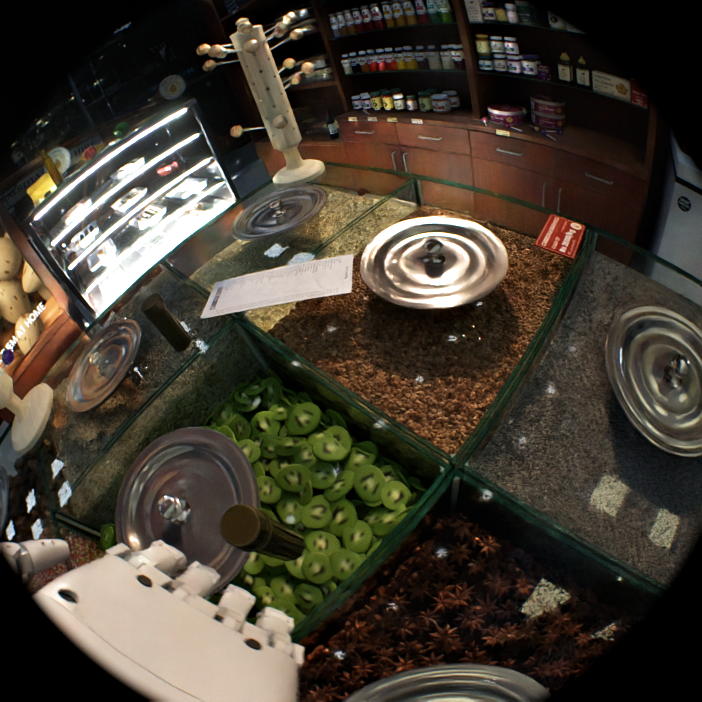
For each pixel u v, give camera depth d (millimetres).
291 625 122
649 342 285
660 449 213
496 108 1347
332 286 440
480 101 1378
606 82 857
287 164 678
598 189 1163
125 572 80
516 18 862
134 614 61
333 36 1552
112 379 461
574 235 399
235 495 306
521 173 1426
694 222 714
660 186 1124
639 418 237
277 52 2168
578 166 1162
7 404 391
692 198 665
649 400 251
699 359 249
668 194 843
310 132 2459
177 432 356
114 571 75
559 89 1191
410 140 1744
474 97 1353
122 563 84
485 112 1450
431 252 413
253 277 497
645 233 1392
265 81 510
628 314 304
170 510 279
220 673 57
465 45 1124
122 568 81
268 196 672
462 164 1640
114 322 540
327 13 1413
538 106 1230
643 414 238
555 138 1188
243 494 295
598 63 897
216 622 84
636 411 242
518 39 1097
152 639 56
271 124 587
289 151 649
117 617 55
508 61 1087
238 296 478
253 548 195
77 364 503
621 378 266
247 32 383
